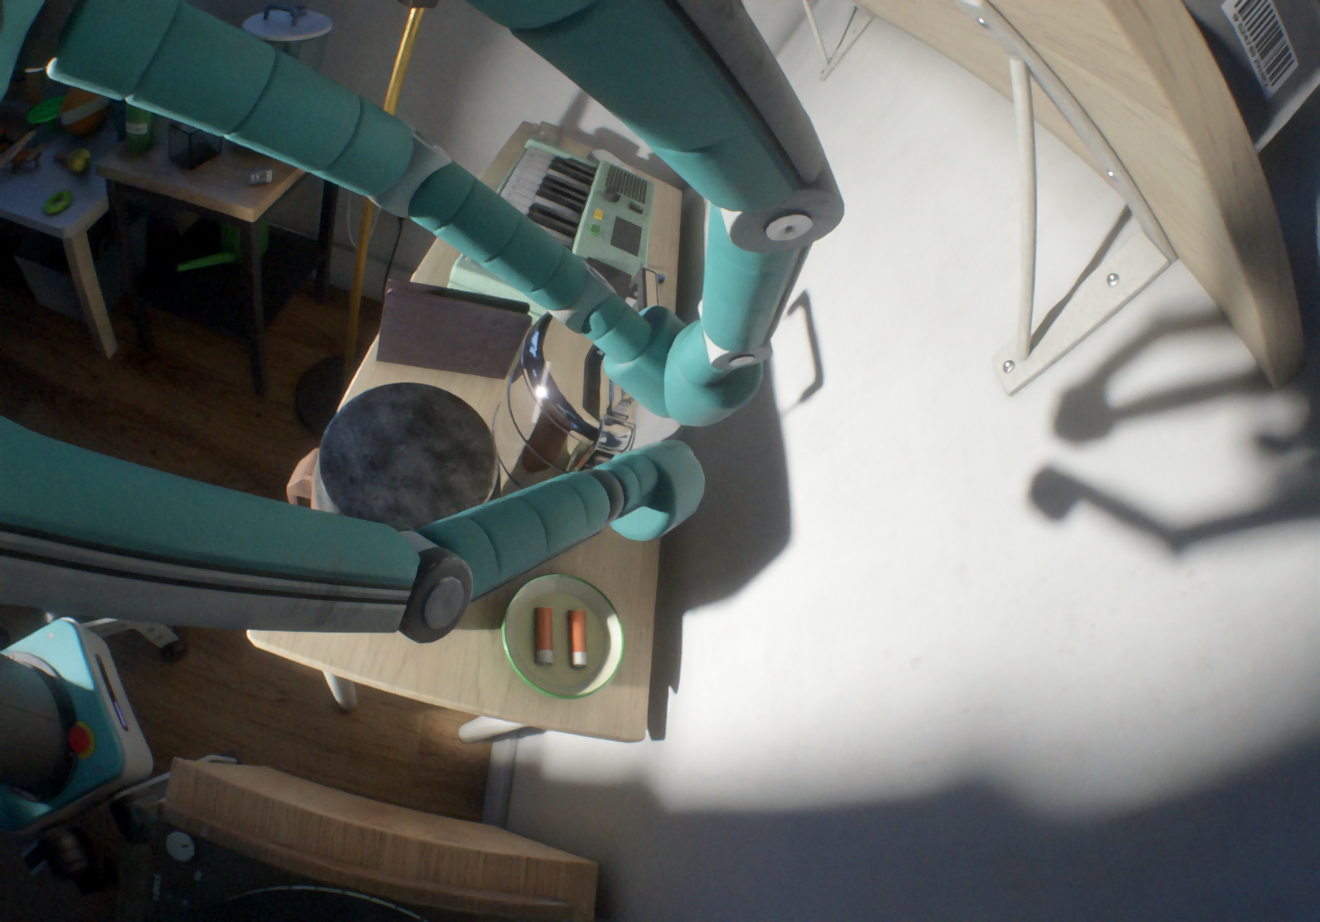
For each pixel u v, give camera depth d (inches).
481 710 15.78
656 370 5.21
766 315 3.40
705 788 15.05
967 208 12.58
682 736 17.33
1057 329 9.04
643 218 30.72
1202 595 5.20
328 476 10.59
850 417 15.18
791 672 13.79
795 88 27.56
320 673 35.13
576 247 26.21
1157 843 4.19
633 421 15.71
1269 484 4.45
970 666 9.00
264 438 41.49
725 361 4.28
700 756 15.97
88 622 18.84
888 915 7.81
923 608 10.64
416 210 3.56
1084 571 7.43
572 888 16.23
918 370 13.07
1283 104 2.24
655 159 41.99
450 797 35.10
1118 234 7.93
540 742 30.59
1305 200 3.60
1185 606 5.43
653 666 21.06
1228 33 2.08
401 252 50.34
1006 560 9.10
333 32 31.03
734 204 2.08
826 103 22.97
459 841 16.78
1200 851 3.46
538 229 4.22
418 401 12.51
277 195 29.08
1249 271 3.33
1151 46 2.15
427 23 31.70
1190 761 4.37
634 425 15.49
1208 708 4.45
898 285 14.73
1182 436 6.18
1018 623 8.37
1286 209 4.06
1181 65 2.13
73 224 22.42
